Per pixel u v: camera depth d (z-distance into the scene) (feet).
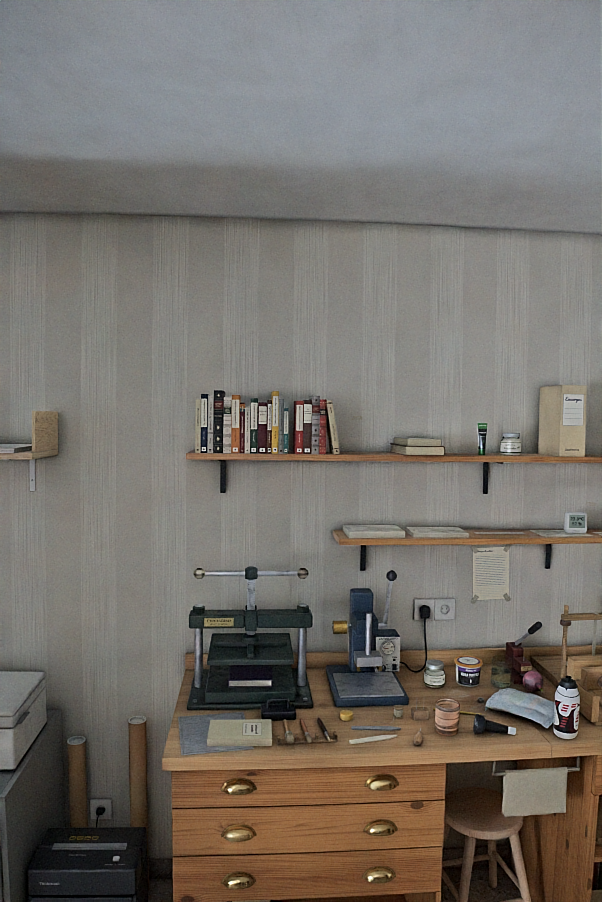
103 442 8.044
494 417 8.415
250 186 6.938
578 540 7.847
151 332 8.031
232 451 7.523
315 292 8.166
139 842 6.936
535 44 4.131
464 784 8.607
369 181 6.739
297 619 7.450
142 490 8.106
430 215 7.838
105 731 8.200
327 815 6.264
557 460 7.782
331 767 6.245
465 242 8.286
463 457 7.690
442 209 7.599
